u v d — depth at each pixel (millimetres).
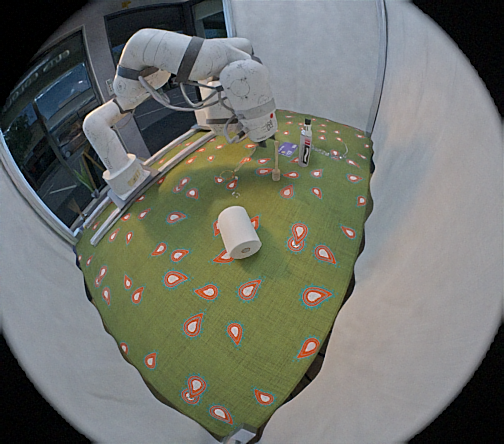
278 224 347
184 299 269
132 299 268
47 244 215
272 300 258
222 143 582
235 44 301
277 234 333
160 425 76
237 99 229
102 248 352
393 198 208
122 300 266
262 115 252
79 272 290
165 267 310
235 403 151
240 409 143
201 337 227
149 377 171
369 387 63
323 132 589
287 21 350
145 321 242
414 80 114
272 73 633
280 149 517
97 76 551
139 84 199
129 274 303
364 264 233
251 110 243
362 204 356
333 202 368
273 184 420
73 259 322
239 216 298
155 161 577
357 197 370
